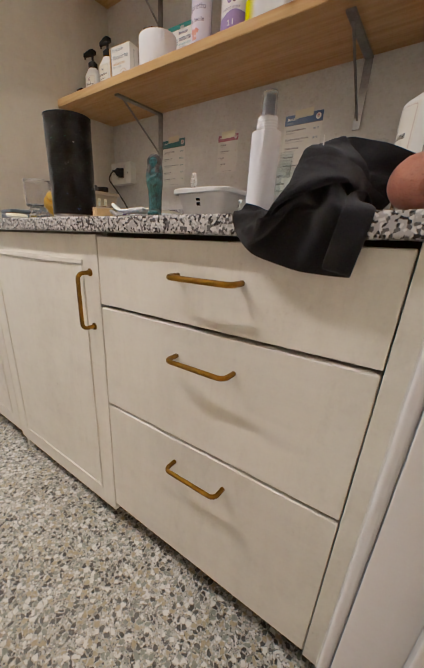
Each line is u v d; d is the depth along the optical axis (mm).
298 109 845
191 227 473
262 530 587
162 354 625
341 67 765
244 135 951
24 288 917
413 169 314
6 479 1141
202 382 578
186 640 703
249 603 670
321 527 503
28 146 1035
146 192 1246
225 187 495
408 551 233
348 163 362
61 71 1058
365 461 429
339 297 393
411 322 353
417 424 213
